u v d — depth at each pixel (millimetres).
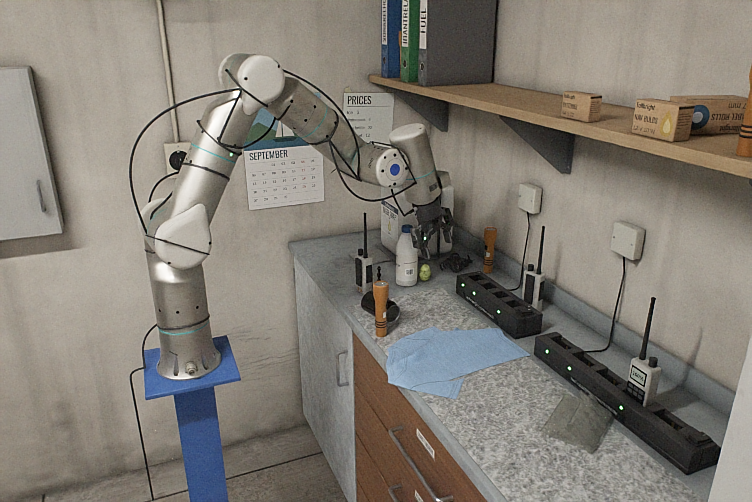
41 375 2186
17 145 1820
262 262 2373
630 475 1172
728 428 846
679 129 1073
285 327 2515
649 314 1262
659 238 1462
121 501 2310
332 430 2203
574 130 1287
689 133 1087
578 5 1594
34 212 1901
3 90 1758
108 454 2398
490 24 1909
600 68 1556
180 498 2322
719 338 1349
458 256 2154
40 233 1929
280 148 2239
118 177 2057
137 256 2174
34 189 1879
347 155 1544
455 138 2288
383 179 1479
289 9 2086
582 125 1262
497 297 1807
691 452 1154
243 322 2431
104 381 2287
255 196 2265
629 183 1524
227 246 2294
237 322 2421
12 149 1818
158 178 2109
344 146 1506
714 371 1374
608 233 1618
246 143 2183
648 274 1511
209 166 1288
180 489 2366
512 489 1140
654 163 1442
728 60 1230
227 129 1283
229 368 1513
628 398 1314
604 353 1592
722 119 1138
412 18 1940
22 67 1778
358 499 2019
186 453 1569
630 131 1180
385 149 1485
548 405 1382
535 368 1525
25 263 2035
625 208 1549
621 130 1191
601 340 1655
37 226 1919
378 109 2338
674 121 1068
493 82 2004
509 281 2020
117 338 2250
